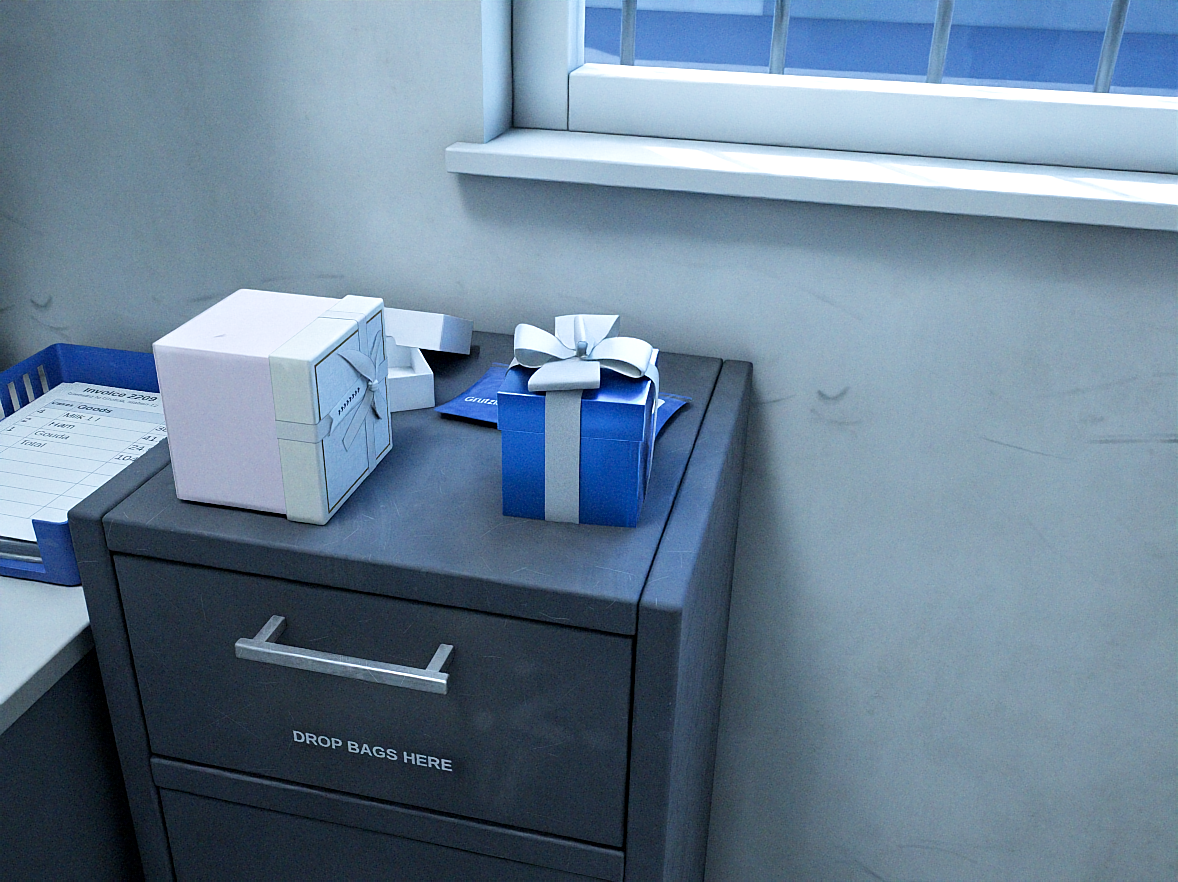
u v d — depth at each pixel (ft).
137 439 3.688
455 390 3.372
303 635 2.685
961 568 3.806
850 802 4.357
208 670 2.813
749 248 3.497
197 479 2.685
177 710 2.904
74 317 4.225
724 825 4.563
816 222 3.413
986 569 3.785
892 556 3.848
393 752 2.785
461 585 2.498
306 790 2.917
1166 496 3.528
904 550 3.827
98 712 3.060
